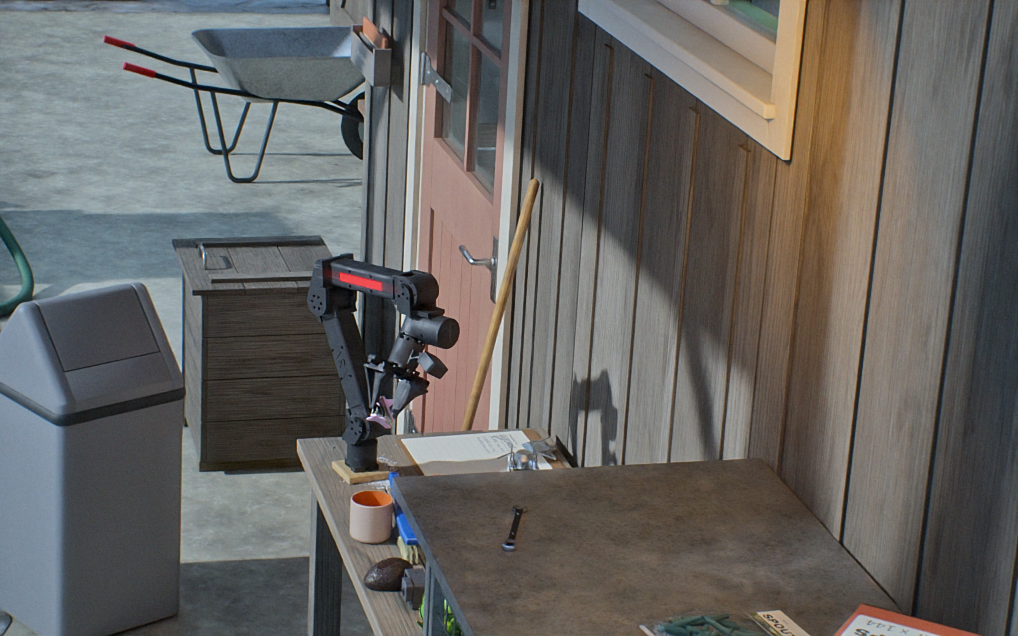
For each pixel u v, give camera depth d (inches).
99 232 337.98
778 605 122.15
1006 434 110.76
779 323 139.32
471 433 186.61
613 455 173.98
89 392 205.39
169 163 376.65
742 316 145.55
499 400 204.30
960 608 116.40
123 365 208.62
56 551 208.40
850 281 128.50
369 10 260.97
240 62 359.56
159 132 395.50
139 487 211.91
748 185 143.72
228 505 245.91
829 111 130.65
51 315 206.69
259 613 221.81
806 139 133.42
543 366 192.81
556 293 187.10
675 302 157.55
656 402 163.28
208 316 246.91
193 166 375.70
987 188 111.82
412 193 237.12
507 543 127.22
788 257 136.78
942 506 117.97
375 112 259.69
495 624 118.17
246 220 347.93
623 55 168.13
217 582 227.85
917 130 119.34
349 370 174.56
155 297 310.91
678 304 156.94
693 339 154.96
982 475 113.41
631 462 169.59
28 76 429.48
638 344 166.92
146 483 212.34
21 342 206.36
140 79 432.34
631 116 166.73
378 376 167.89
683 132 155.54
